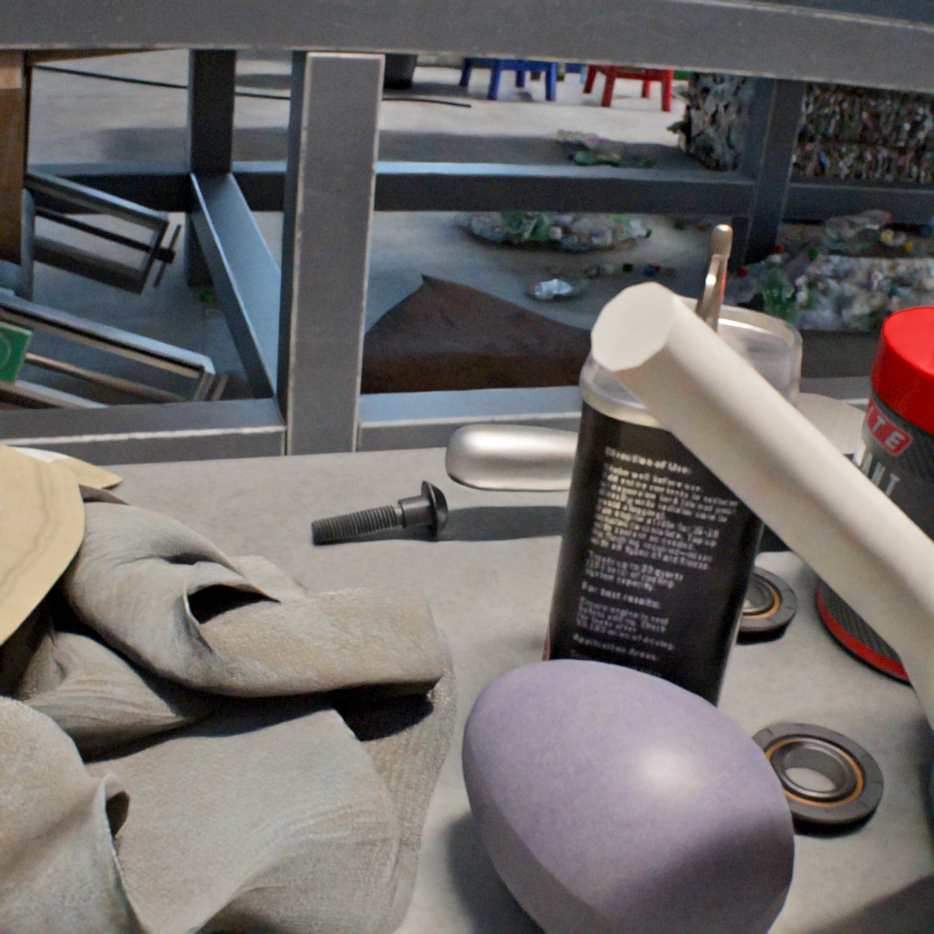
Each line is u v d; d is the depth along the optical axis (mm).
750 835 230
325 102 1507
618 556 273
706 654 279
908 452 338
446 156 4263
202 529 398
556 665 261
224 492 421
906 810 309
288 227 1624
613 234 3482
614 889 227
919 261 3217
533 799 238
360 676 301
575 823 231
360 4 1462
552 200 3100
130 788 285
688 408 148
